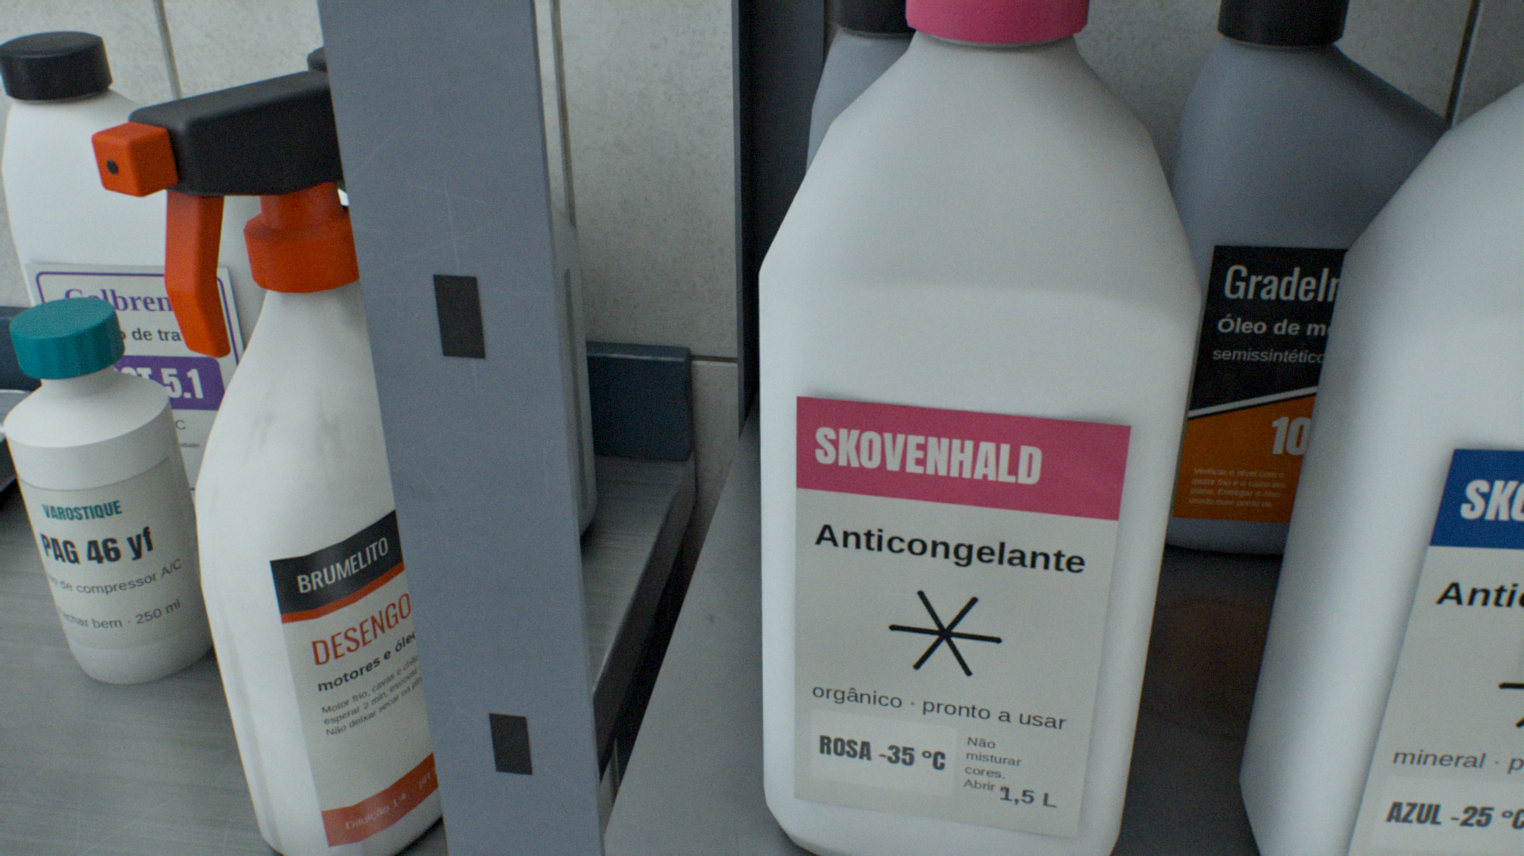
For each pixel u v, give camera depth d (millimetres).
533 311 252
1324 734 387
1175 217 349
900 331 343
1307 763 395
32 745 554
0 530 691
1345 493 362
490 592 284
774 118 658
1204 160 515
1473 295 321
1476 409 328
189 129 372
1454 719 366
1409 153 498
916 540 369
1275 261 519
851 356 350
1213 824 454
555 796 308
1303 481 395
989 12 320
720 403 743
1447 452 335
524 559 278
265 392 428
